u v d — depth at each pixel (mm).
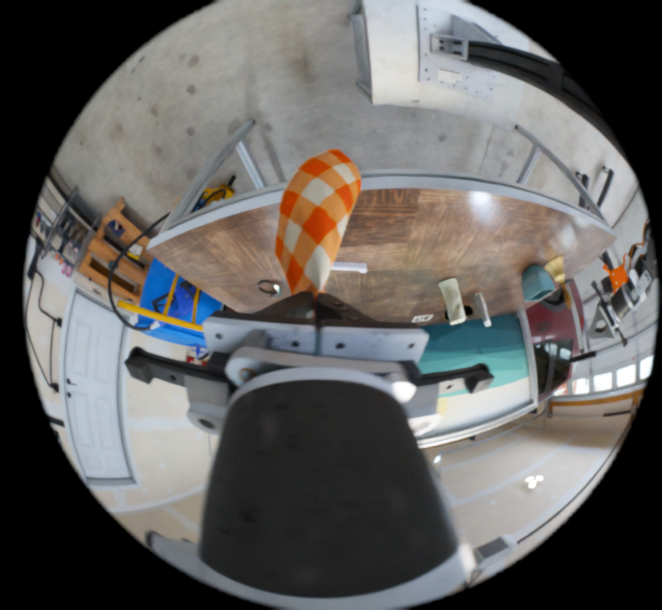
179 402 1782
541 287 335
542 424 2030
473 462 2182
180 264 350
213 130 598
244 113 565
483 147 688
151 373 52
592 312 1236
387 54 181
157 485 741
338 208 149
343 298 568
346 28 220
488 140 635
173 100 334
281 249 176
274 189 276
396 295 559
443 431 717
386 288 512
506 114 235
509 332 844
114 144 302
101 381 742
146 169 618
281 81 453
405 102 301
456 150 757
